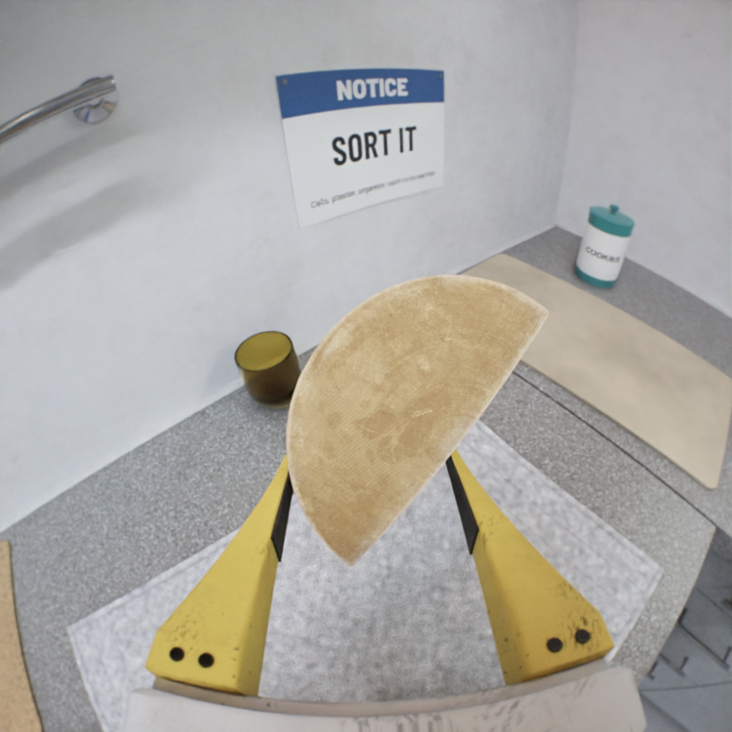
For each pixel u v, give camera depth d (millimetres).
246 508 369
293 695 223
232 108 300
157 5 180
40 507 353
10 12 88
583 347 513
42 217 233
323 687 230
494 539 104
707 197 501
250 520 116
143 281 346
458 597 284
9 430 296
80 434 374
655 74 436
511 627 75
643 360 482
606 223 557
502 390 469
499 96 508
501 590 86
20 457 319
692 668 370
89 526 341
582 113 645
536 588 83
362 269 553
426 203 557
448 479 378
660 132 515
